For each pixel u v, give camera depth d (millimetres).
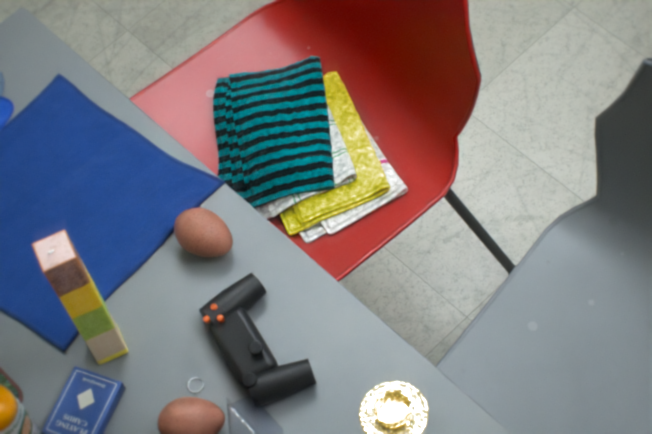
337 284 1998
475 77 2204
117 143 2137
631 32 3006
